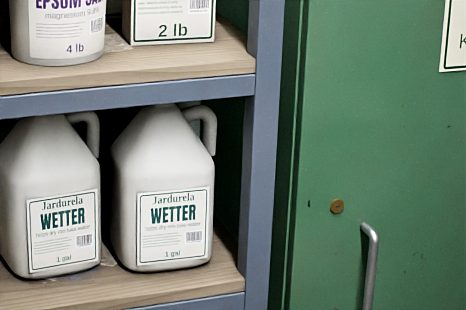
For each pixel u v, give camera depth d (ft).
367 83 5.917
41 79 5.100
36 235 5.646
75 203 5.687
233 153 6.806
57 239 5.710
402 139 6.126
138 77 5.272
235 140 6.753
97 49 5.343
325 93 5.846
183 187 5.755
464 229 6.520
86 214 5.738
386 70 5.931
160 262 5.869
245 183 5.752
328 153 5.984
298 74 5.839
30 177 5.548
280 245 6.266
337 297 6.355
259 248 5.842
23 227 5.631
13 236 5.685
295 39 5.803
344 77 5.853
